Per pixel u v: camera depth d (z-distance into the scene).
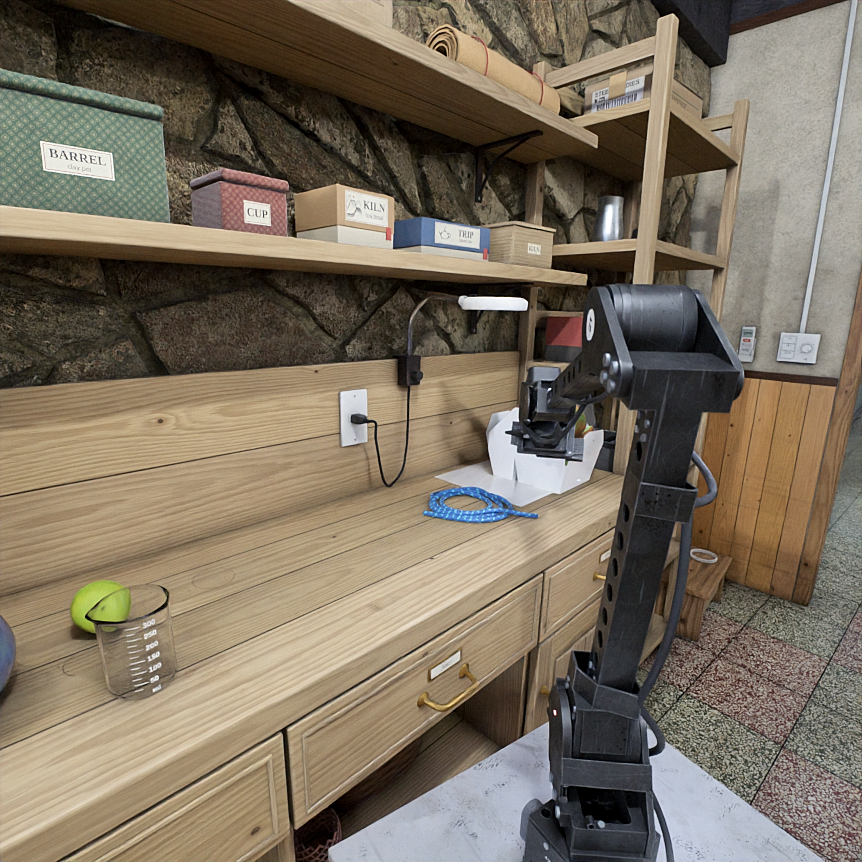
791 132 2.006
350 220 0.837
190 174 0.802
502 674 1.004
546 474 1.164
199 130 0.822
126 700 0.525
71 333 0.740
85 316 0.749
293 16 0.679
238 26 0.704
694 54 2.058
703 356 0.357
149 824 0.456
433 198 1.174
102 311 0.763
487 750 1.030
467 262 0.970
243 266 0.857
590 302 0.422
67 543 0.752
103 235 0.553
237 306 0.895
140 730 0.488
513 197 1.397
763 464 2.259
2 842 0.376
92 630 0.607
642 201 1.167
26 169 0.525
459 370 1.305
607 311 0.379
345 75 0.857
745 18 2.047
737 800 0.572
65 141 0.543
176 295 0.840
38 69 0.644
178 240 0.608
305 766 0.577
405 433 1.210
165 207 0.622
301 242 0.722
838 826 1.236
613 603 0.414
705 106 2.155
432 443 1.283
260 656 0.600
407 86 0.897
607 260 1.441
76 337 0.746
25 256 0.677
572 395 0.649
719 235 1.576
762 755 1.451
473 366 1.341
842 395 2.013
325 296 1.027
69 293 0.734
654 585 0.399
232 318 0.891
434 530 0.957
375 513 1.031
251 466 0.944
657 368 0.328
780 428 2.189
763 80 2.043
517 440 1.001
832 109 1.901
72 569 0.763
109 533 0.791
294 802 0.579
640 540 0.383
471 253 1.052
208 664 0.584
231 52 0.779
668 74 1.087
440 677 0.737
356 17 0.715
